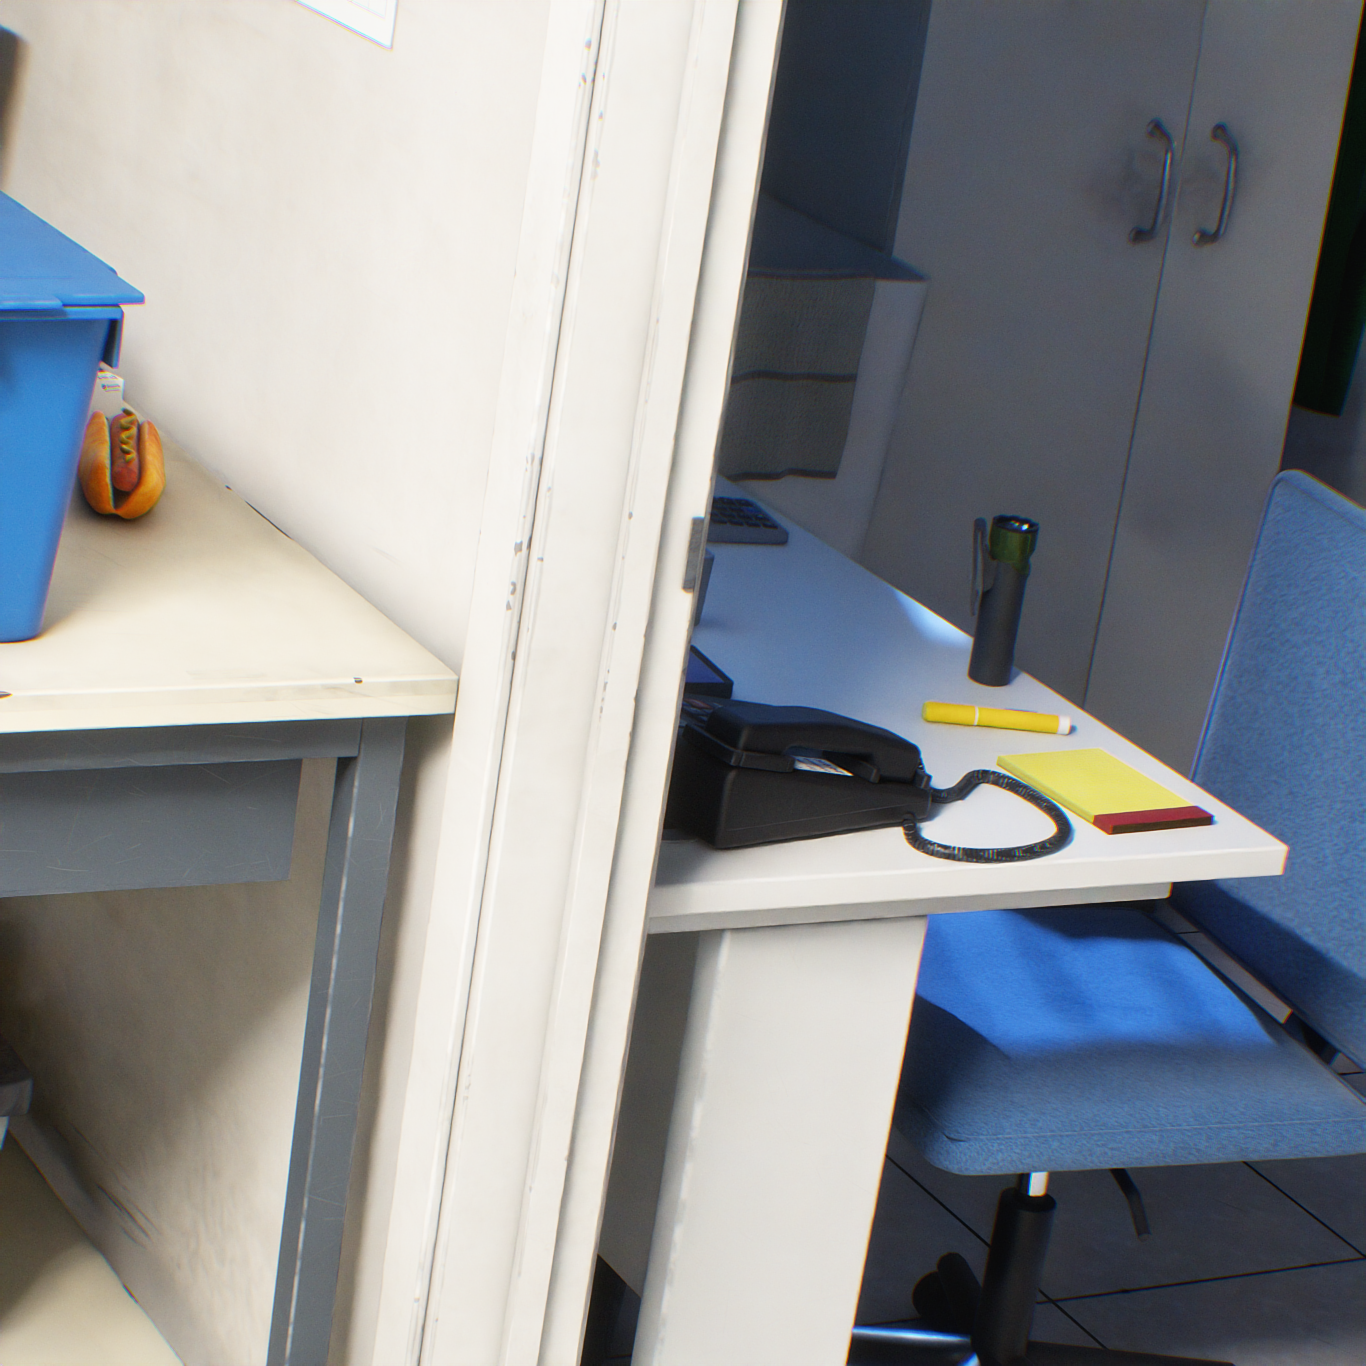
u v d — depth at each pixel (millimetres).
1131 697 4784
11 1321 3226
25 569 2642
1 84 3516
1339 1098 3387
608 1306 3695
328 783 2957
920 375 4463
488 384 2685
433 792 2798
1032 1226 3545
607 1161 2872
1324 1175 4351
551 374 2594
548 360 2589
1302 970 3491
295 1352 2928
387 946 2881
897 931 3021
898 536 4538
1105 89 4420
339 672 2699
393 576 2836
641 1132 3131
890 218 4381
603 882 2743
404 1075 2868
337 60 2873
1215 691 3667
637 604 2666
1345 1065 4647
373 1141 2923
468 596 2731
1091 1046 3380
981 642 3367
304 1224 2886
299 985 3026
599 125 2523
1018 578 3342
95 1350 3202
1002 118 4375
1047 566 4649
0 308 2498
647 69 2521
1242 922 3588
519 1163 2822
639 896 2777
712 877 2884
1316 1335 3987
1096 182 4465
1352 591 3455
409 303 2788
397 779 2771
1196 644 4797
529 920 2743
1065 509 4628
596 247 2557
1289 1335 3980
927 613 3546
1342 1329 4007
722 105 2542
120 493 2971
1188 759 4863
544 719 2684
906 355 4284
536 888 2736
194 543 2921
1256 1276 4096
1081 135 4430
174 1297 3297
